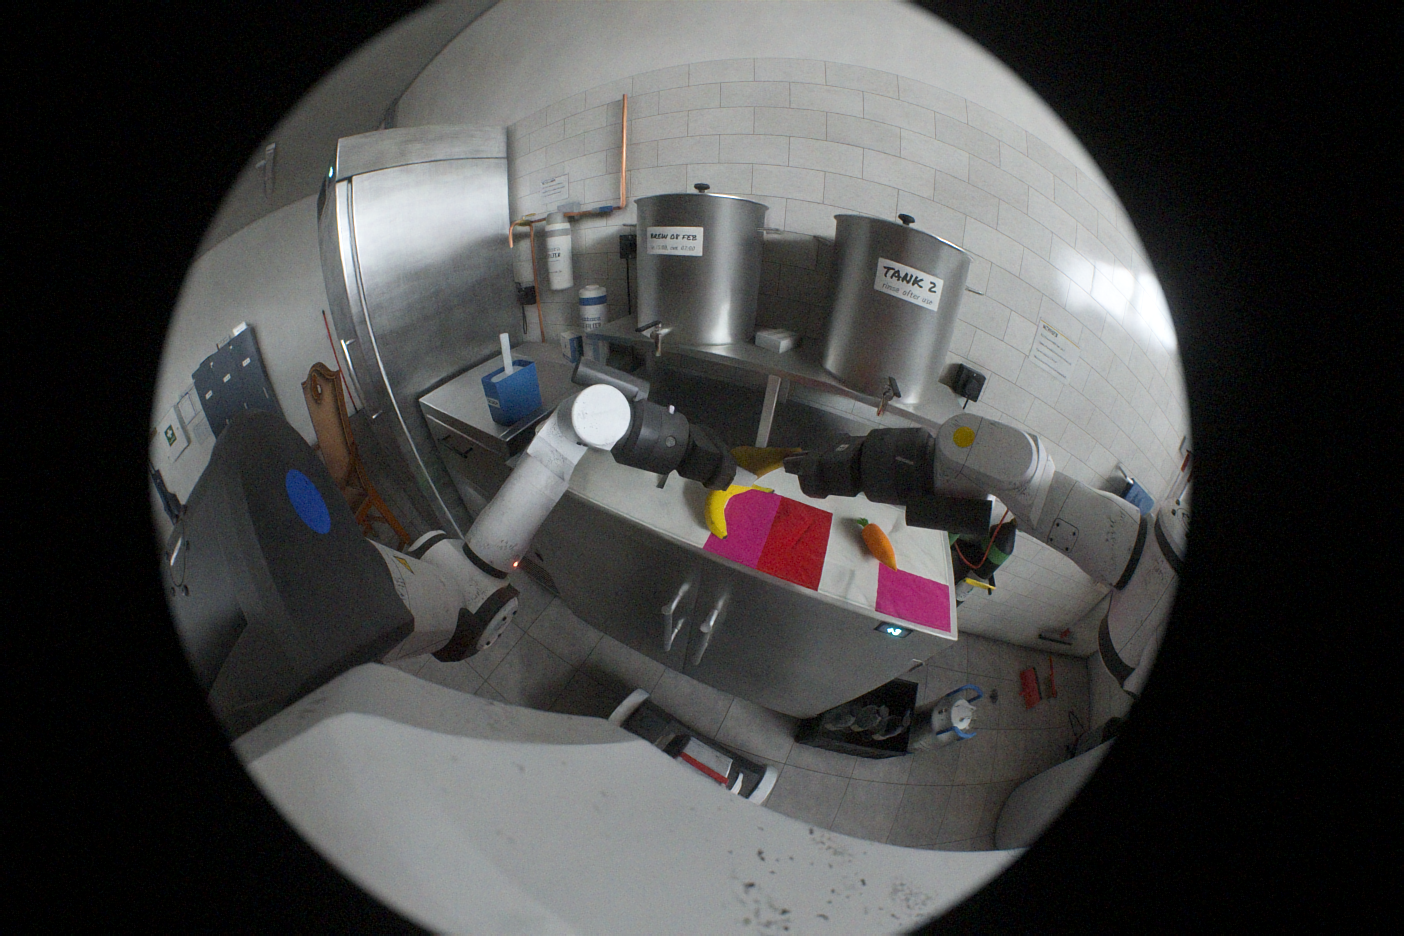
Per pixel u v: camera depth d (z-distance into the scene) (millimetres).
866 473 309
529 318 1303
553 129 685
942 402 557
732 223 508
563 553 824
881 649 451
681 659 917
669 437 394
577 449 417
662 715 831
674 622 748
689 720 960
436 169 578
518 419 787
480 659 1070
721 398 933
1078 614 556
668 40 346
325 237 476
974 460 192
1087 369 324
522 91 567
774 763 799
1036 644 798
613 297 1061
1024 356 480
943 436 227
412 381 915
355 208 411
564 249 921
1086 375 334
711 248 538
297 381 1890
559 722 55
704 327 648
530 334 1359
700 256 549
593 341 790
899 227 337
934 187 394
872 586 453
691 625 726
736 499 616
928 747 594
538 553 1072
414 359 891
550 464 393
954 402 569
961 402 679
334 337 2217
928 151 333
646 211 532
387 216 534
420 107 622
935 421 482
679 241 536
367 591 83
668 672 1117
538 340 1357
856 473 332
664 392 953
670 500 612
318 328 1949
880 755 656
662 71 447
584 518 644
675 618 730
